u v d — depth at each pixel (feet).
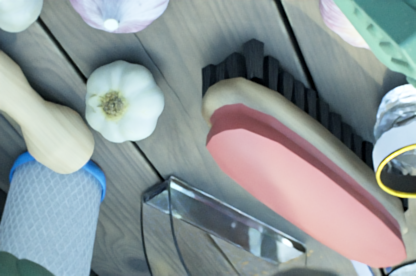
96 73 1.237
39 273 0.410
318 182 1.213
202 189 1.630
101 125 1.254
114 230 1.817
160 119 1.418
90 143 1.371
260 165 1.169
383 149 1.214
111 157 1.540
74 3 1.026
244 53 1.214
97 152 1.526
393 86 1.303
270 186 1.221
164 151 1.510
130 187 1.639
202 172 1.571
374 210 1.324
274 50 1.239
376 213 1.327
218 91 1.162
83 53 1.266
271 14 1.168
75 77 1.323
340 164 1.284
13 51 1.268
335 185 1.231
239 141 1.121
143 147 1.501
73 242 1.411
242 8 1.159
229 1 1.148
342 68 1.269
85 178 1.515
